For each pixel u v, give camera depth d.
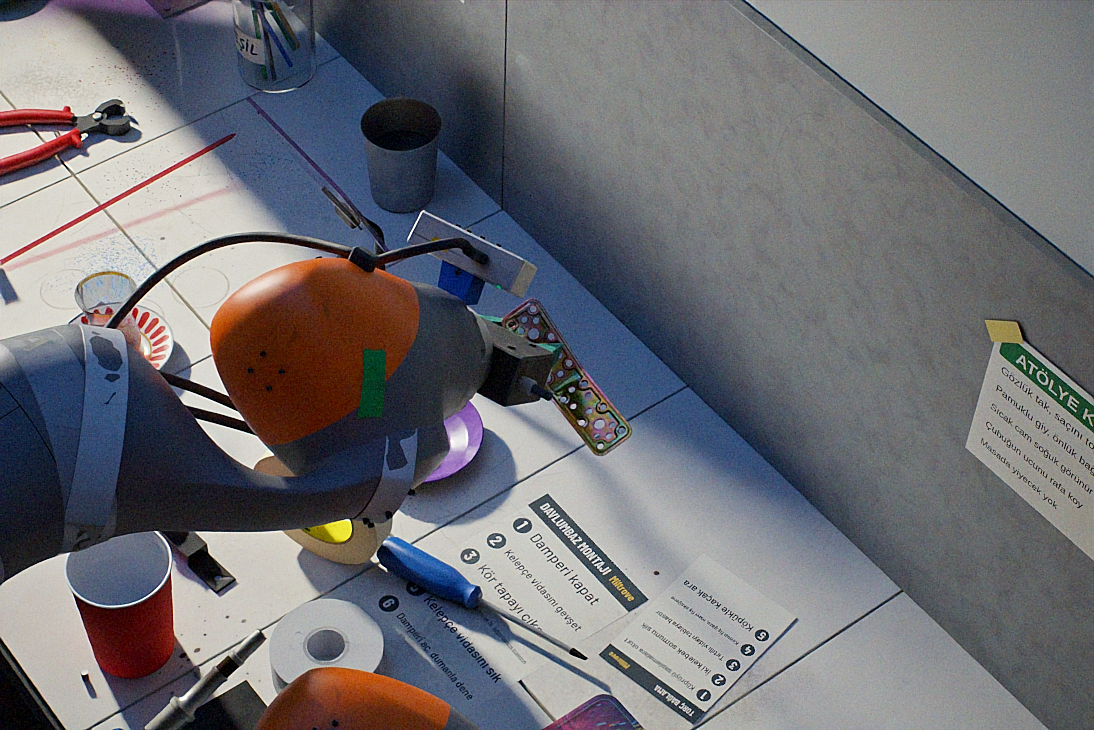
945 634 1.877
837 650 1.862
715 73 1.780
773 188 1.786
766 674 1.842
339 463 1.343
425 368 1.362
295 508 1.331
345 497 1.340
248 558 1.904
